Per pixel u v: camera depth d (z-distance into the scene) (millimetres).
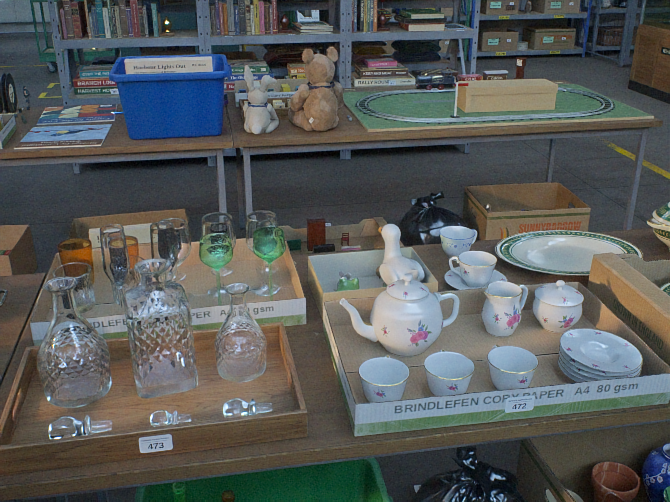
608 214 4111
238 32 4672
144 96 2763
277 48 5178
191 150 2857
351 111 3249
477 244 1917
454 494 1748
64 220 4025
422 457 2231
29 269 3340
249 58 5498
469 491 1737
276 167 4909
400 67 4993
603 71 8151
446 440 1206
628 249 1820
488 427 1218
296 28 4898
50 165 4948
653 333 1401
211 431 1153
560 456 2035
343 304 1361
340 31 4712
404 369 1259
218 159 2888
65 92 4556
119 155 2814
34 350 1352
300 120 2966
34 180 4656
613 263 1563
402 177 4714
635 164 3254
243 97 3354
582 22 9163
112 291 1658
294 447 1171
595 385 1231
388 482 2131
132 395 1290
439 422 1210
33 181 4638
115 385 1318
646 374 1337
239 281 1706
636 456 2107
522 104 3241
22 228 3387
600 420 1250
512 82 3277
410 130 2985
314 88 2871
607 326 1466
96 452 1126
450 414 1207
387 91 3576
